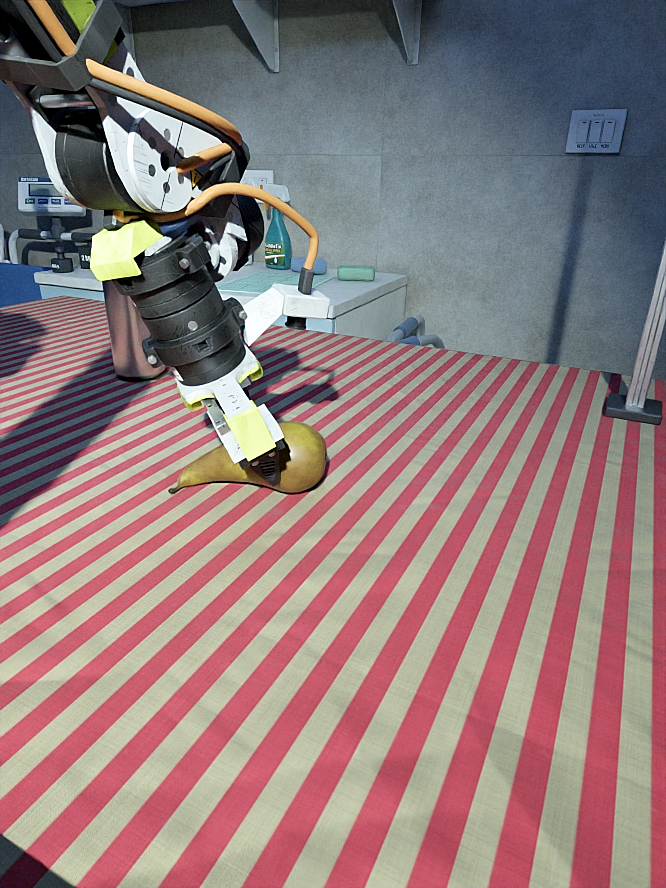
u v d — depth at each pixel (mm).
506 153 1429
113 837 243
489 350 1628
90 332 1010
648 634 358
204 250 379
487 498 508
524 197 1449
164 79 1729
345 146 1583
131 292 378
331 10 1472
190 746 282
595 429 655
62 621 359
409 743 286
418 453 589
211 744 283
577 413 699
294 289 444
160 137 329
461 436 630
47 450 579
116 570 406
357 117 1542
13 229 2208
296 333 1031
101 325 1058
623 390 780
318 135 1602
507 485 530
